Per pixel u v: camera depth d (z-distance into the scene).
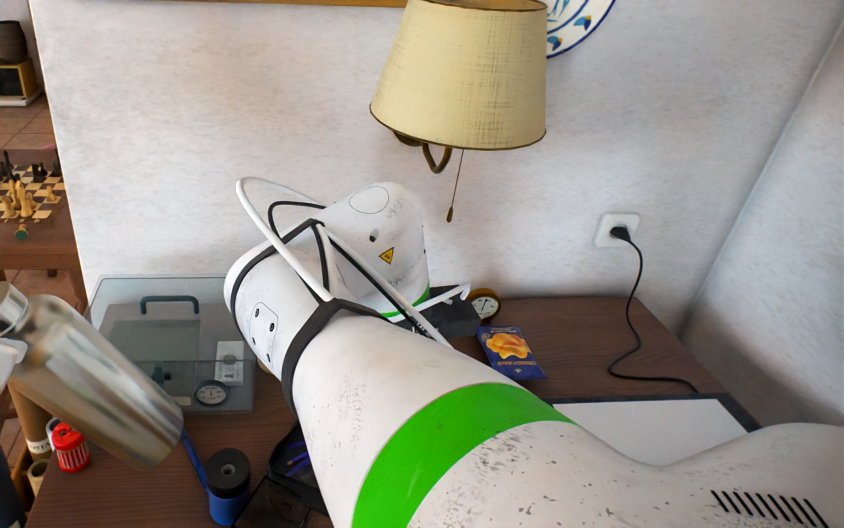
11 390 1.088
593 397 0.921
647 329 1.101
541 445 0.197
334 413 0.274
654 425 0.874
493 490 0.184
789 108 1.013
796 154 1.014
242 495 0.696
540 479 0.181
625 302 1.177
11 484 0.987
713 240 1.162
